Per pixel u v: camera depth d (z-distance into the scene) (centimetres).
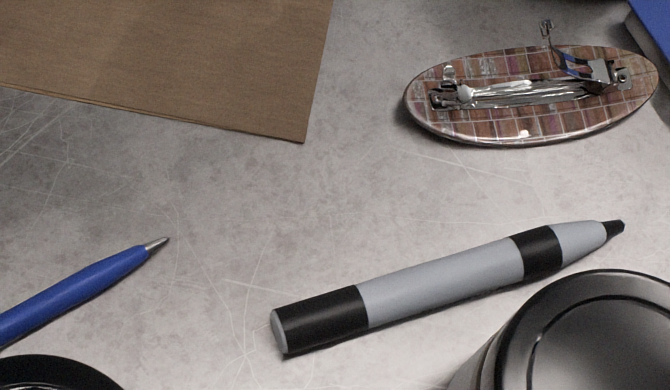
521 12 40.8
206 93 39.4
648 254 37.9
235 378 36.2
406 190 38.5
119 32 40.2
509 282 36.4
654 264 37.7
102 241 37.7
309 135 39.1
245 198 38.3
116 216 38.0
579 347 28.4
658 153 39.1
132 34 40.1
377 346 36.7
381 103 39.5
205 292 37.2
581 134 38.9
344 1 40.9
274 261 37.6
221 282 37.3
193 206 38.2
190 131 39.1
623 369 28.2
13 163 38.6
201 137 39.0
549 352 28.4
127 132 39.0
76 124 39.1
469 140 38.6
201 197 38.3
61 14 40.4
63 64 39.7
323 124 39.2
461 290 35.9
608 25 40.7
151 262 37.5
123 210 38.1
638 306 28.8
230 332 36.7
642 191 38.6
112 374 36.2
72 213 38.0
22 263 37.4
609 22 40.8
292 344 35.2
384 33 40.5
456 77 39.4
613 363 28.3
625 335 28.5
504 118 39.1
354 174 38.6
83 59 39.8
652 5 39.4
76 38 40.1
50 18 40.3
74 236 37.7
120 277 36.7
